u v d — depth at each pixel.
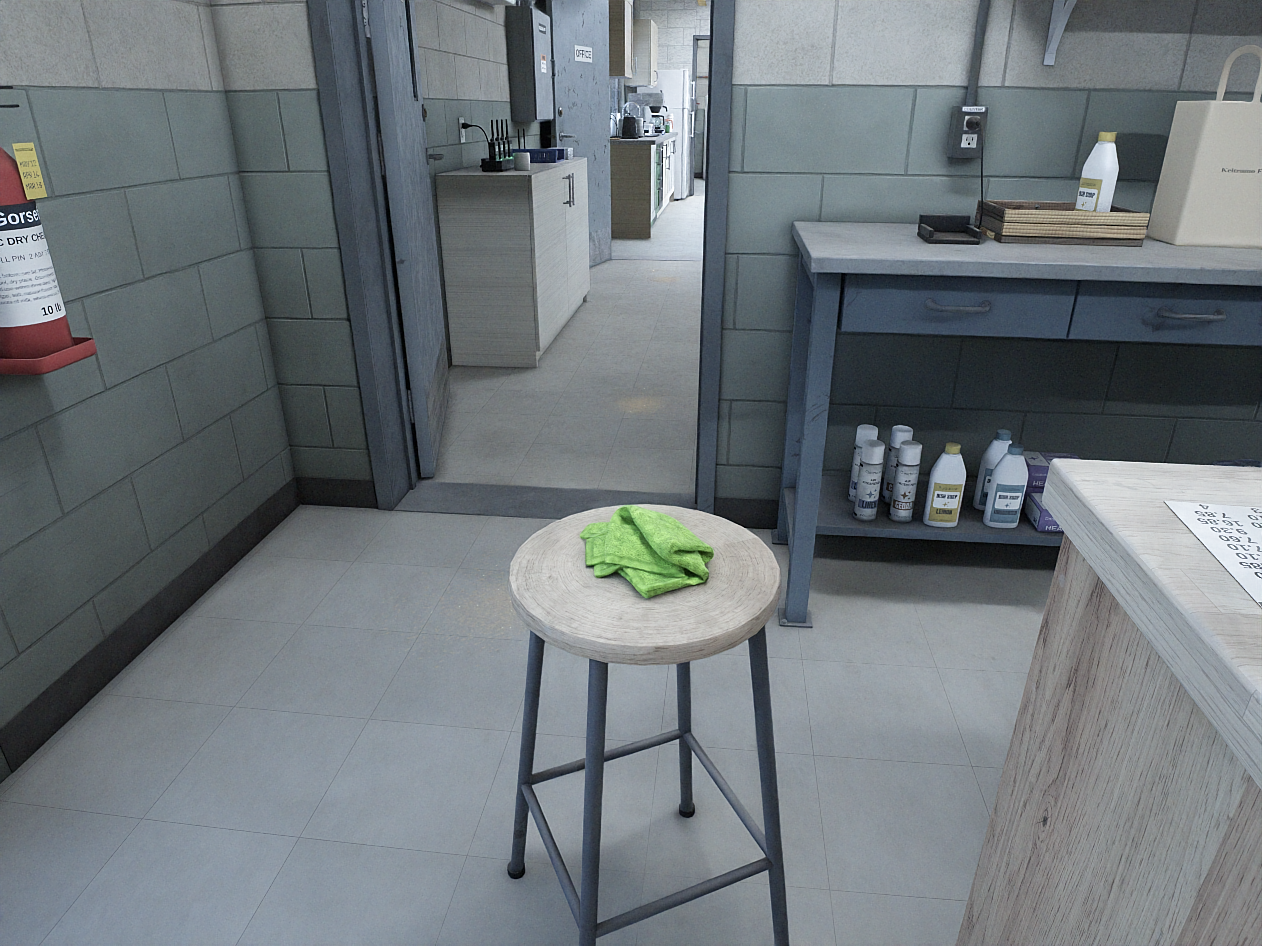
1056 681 0.605
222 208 2.094
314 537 2.373
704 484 2.371
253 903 1.265
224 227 2.108
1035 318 1.604
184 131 1.926
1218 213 1.686
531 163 4.349
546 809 1.446
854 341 2.161
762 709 0.991
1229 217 1.687
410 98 2.686
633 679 1.781
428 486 2.686
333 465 2.500
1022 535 1.959
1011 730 1.626
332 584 2.137
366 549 2.308
